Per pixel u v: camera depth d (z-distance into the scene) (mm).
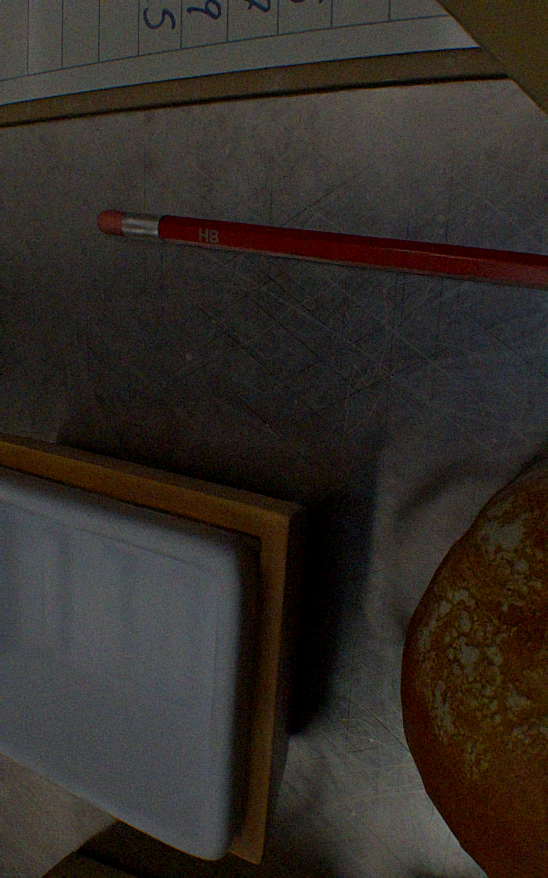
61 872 273
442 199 170
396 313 181
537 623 124
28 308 243
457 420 178
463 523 182
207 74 190
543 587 126
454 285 173
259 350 202
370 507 194
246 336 203
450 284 173
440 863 204
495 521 142
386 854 212
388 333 183
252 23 181
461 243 170
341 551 201
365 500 195
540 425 169
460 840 142
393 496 190
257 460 209
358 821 215
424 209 173
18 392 253
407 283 178
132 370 226
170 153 205
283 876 234
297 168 187
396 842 210
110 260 222
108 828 274
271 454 207
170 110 202
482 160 164
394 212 177
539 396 168
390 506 191
